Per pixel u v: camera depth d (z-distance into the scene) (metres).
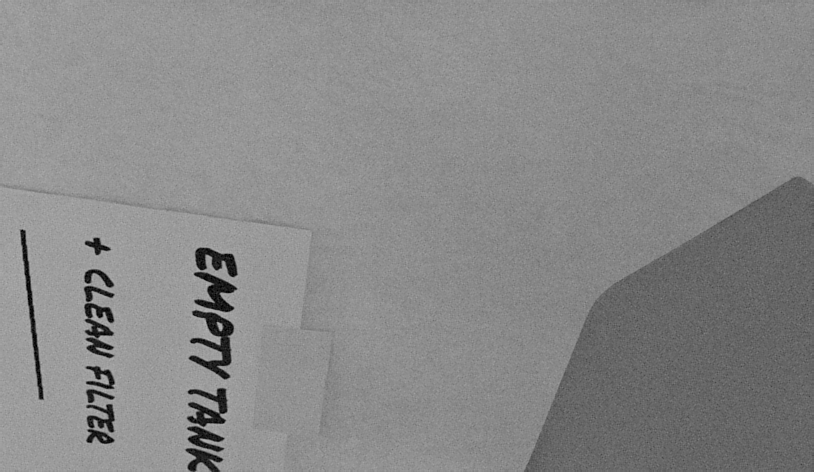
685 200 0.336
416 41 0.314
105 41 0.321
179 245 0.356
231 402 0.390
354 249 0.353
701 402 0.087
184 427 0.398
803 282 0.100
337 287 0.362
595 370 0.088
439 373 0.378
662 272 0.097
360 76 0.321
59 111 0.334
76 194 0.350
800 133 0.321
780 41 0.307
